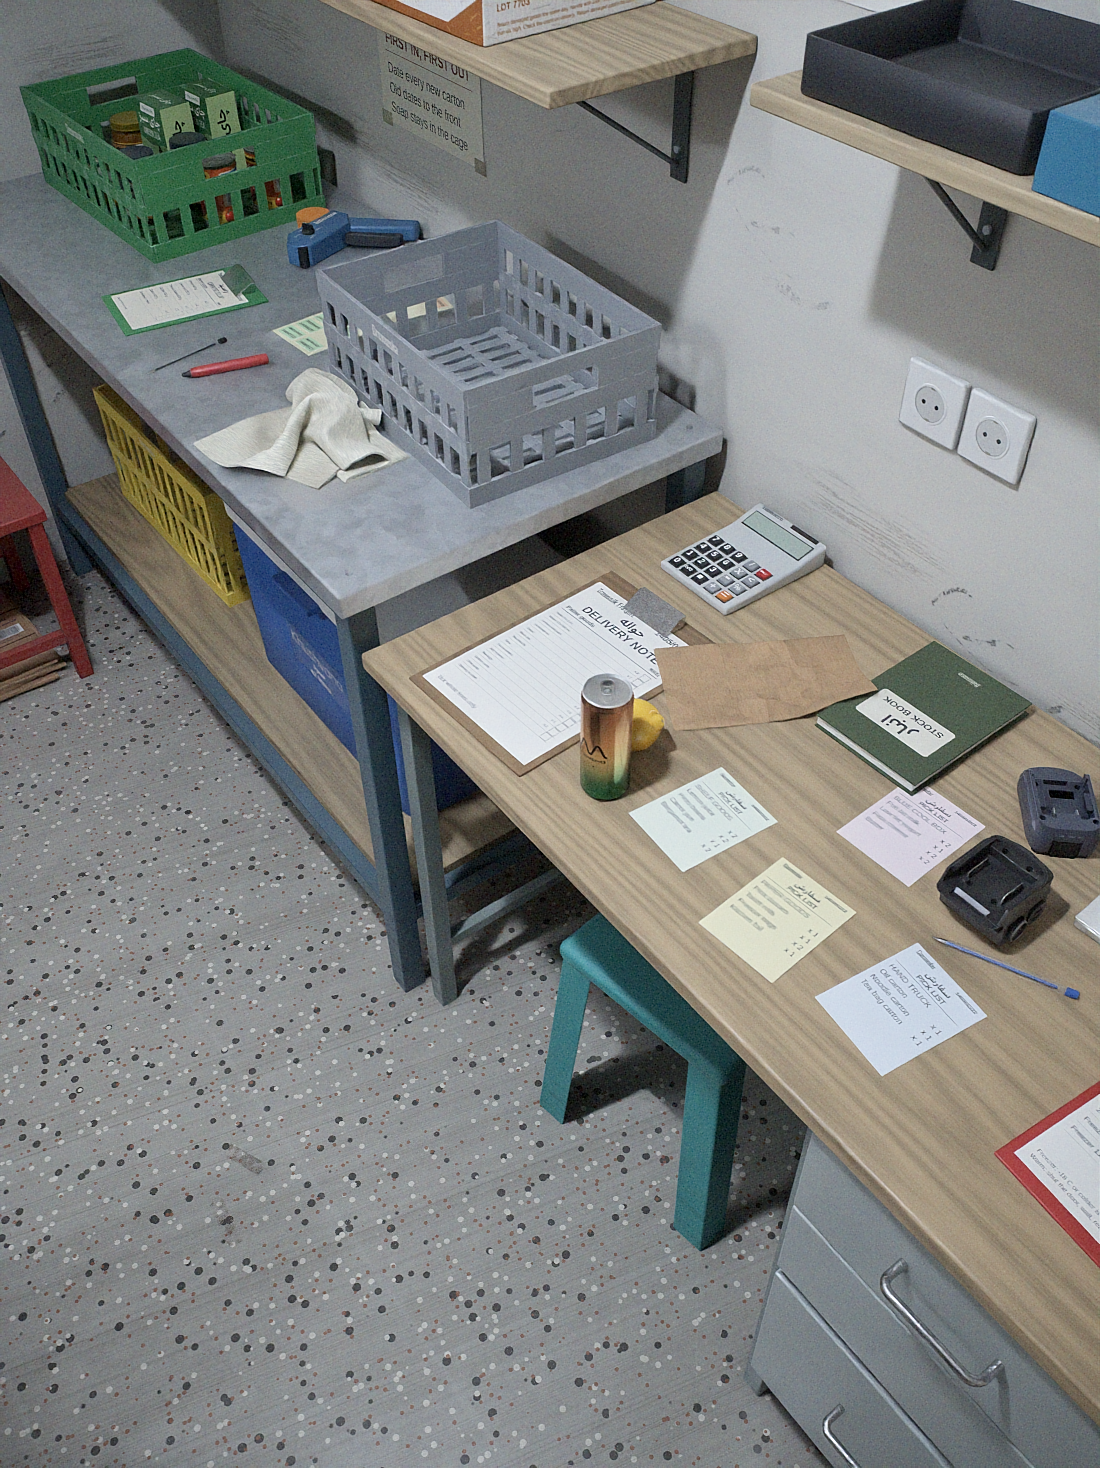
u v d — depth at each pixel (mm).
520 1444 1679
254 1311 1802
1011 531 1492
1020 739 1514
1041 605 1503
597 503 1738
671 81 1625
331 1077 2062
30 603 2927
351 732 2200
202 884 2344
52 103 2389
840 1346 1381
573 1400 1716
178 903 2314
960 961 1292
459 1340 1772
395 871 1959
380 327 1692
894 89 1085
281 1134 1993
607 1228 1882
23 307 2652
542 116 1866
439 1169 1949
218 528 2437
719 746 1510
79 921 2287
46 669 2713
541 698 1565
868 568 1716
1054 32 1177
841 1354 1384
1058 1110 1171
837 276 1540
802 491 1757
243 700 2368
